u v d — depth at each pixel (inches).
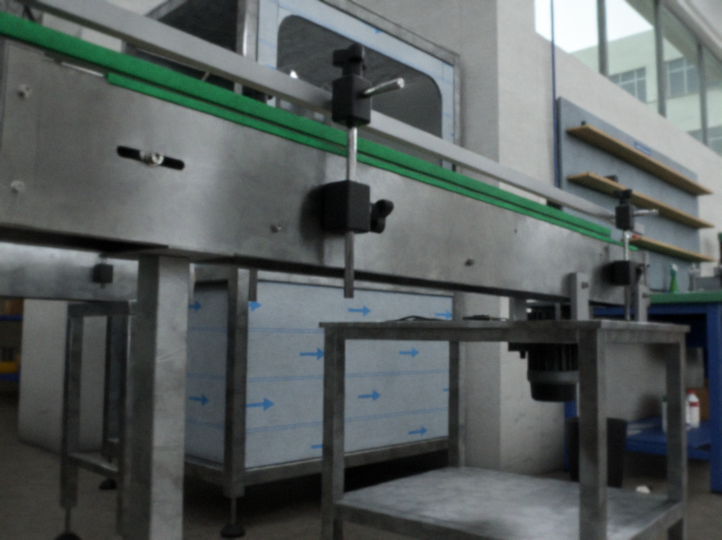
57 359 135.29
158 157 24.91
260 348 85.77
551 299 62.76
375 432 100.29
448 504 63.83
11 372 228.84
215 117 27.35
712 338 107.13
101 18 23.86
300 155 31.05
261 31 88.01
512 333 53.69
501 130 116.97
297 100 31.64
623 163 150.68
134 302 68.18
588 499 48.68
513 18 122.27
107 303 71.31
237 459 81.83
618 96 155.36
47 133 21.92
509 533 54.35
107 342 106.52
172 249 25.50
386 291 103.70
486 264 43.84
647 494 67.98
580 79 141.10
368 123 32.53
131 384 67.45
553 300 63.09
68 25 144.99
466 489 70.24
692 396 131.88
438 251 39.54
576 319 53.60
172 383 27.14
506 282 45.84
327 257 32.14
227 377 83.19
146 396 26.77
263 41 88.18
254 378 84.84
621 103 156.40
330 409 65.54
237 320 82.96
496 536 53.51
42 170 21.74
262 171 29.20
